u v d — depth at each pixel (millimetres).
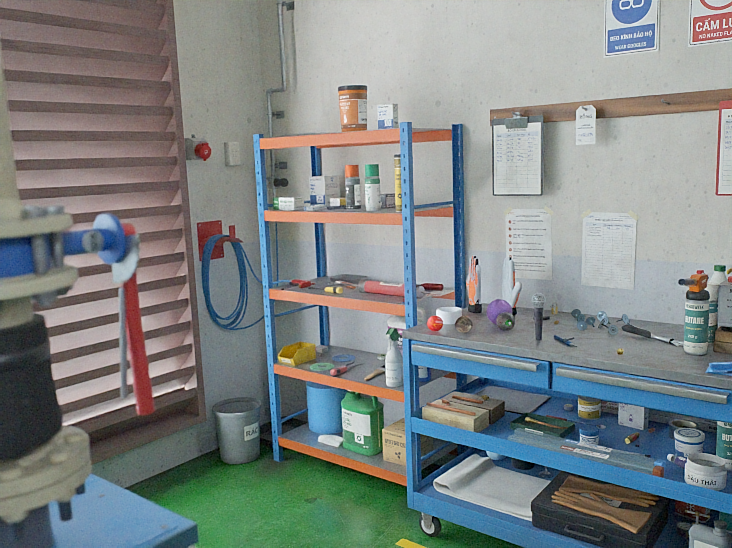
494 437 2466
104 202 3013
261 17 3735
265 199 3339
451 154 3123
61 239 849
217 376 3714
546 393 2972
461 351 2481
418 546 2717
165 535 895
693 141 2487
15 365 793
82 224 2910
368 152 3417
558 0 2716
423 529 2790
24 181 2748
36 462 821
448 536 2782
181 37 3386
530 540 2437
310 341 3872
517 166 2869
